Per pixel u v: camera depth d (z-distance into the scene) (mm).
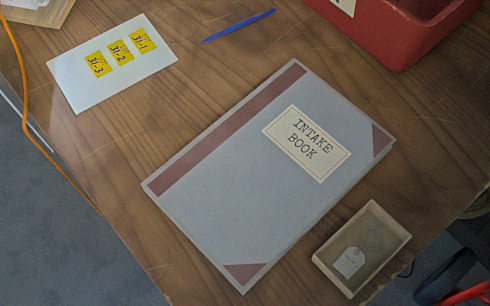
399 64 715
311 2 784
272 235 606
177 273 612
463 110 713
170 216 620
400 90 730
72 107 722
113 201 656
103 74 746
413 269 1359
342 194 654
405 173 669
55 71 752
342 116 681
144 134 702
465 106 716
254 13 800
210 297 599
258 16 787
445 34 752
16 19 792
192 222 615
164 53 764
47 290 1448
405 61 705
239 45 771
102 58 760
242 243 602
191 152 659
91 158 686
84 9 810
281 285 604
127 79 743
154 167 678
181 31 786
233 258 594
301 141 664
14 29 794
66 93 733
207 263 618
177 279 609
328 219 641
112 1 817
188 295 600
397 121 706
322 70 748
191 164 651
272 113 684
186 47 771
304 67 719
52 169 1627
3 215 1556
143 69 751
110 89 735
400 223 638
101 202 656
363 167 646
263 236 606
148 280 1459
